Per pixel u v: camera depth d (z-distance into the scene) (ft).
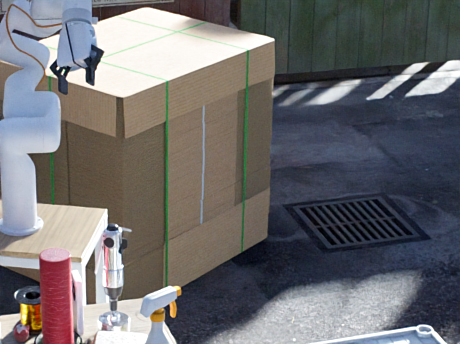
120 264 9.631
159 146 14.692
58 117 11.239
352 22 22.465
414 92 22.640
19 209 11.290
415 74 23.578
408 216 17.821
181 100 14.770
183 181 15.224
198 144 15.283
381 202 18.237
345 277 16.100
